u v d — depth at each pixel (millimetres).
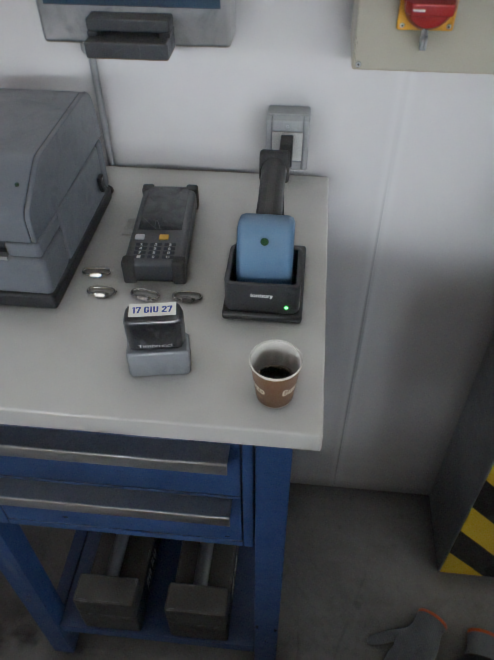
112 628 1263
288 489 792
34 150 696
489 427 1214
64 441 746
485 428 1239
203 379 699
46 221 717
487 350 1261
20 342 742
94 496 836
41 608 1201
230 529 895
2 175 684
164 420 658
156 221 859
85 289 811
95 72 929
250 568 1358
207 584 1214
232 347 735
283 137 913
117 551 1250
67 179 770
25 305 773
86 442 745
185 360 684
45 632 1302
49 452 740
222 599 1175
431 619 1409
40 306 771
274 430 649
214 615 1156
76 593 1185
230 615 1268
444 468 1538
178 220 860
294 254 775
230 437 663
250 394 683
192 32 812
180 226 850
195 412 666
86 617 1233
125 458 732
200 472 736
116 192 977
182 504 826
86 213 845
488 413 1227
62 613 1290
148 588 1300
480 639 1375
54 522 942
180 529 911
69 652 1399
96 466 809
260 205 755
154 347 668
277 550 918
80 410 669
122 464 742
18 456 754
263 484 790
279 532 877
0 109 770
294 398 679
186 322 765
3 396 683
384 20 726
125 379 700
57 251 756
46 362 719
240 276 740
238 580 1339
